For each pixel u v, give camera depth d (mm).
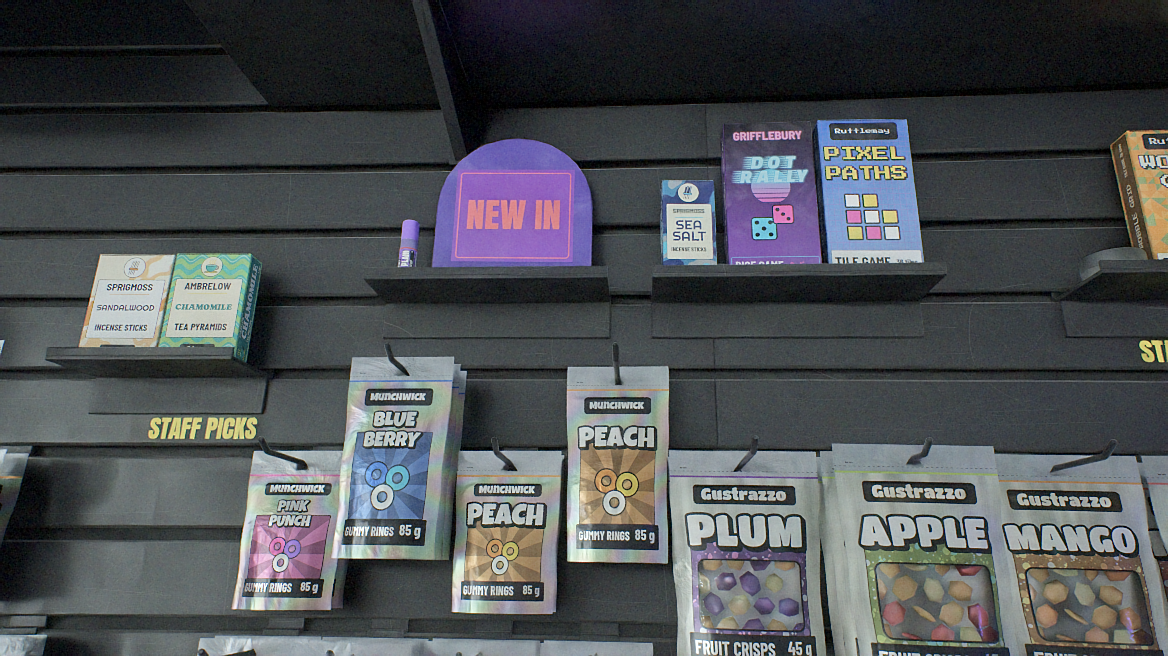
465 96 804
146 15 885
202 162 819
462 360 729
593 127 802
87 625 691
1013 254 727
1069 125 766
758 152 722
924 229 758
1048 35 706
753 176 715
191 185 810
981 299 732
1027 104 776
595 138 797
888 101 788
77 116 847
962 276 724
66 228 805
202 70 856
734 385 705
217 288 716
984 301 731
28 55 897
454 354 732
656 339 724
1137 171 700
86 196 814
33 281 786
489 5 677
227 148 822
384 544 589
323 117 827
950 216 744
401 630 654
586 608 652
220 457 716
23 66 872
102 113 866
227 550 687
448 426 650
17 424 738
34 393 747
